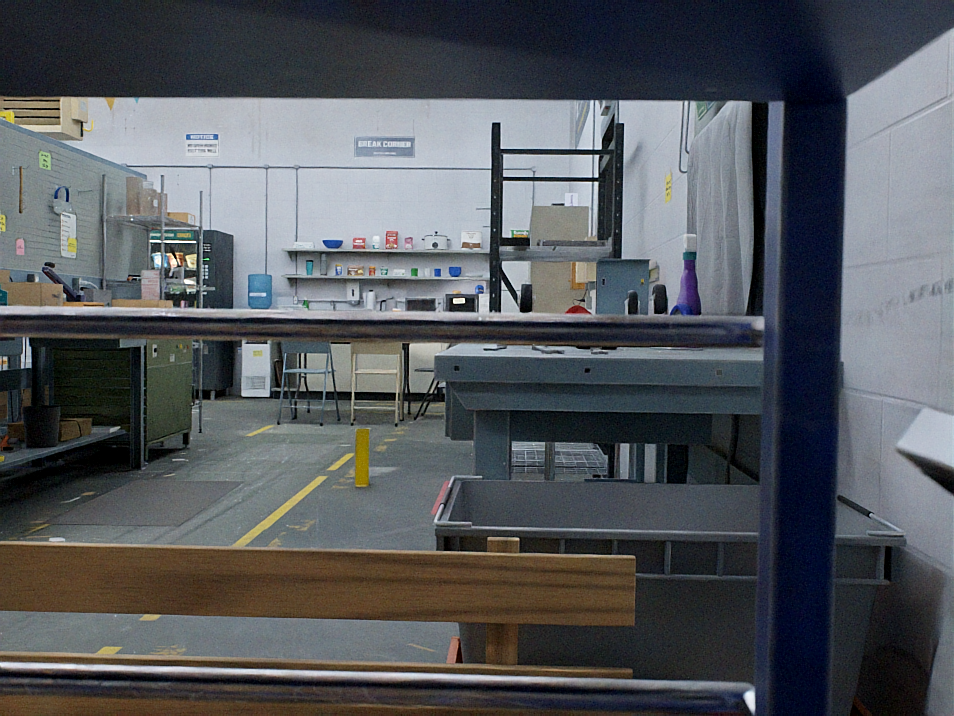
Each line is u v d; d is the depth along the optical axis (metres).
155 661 1.260
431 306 11.239
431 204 11.631
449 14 0.306
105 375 6.182
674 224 3.659
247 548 1.249
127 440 6.037
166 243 11.616
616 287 3.962
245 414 9.483
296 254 11.694
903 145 1.485
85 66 0.378
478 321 0.491
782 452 0.434
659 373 1.752
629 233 5.141
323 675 0.505
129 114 11.725
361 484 5.585
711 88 0.399
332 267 11.703
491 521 1.690
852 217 1.707
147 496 5.129
